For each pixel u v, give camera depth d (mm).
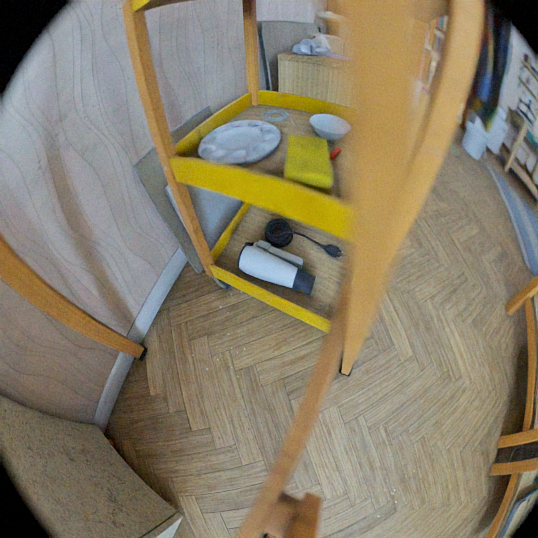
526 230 923
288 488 432
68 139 200
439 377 544
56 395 270
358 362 591
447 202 929
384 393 543
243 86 647
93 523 94
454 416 472
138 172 412
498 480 256
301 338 628
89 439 317
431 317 641
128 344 482
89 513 108
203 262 583
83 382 379
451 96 93
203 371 582
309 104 451
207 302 679
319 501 167
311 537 87
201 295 690
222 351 610
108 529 113
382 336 623
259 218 718
